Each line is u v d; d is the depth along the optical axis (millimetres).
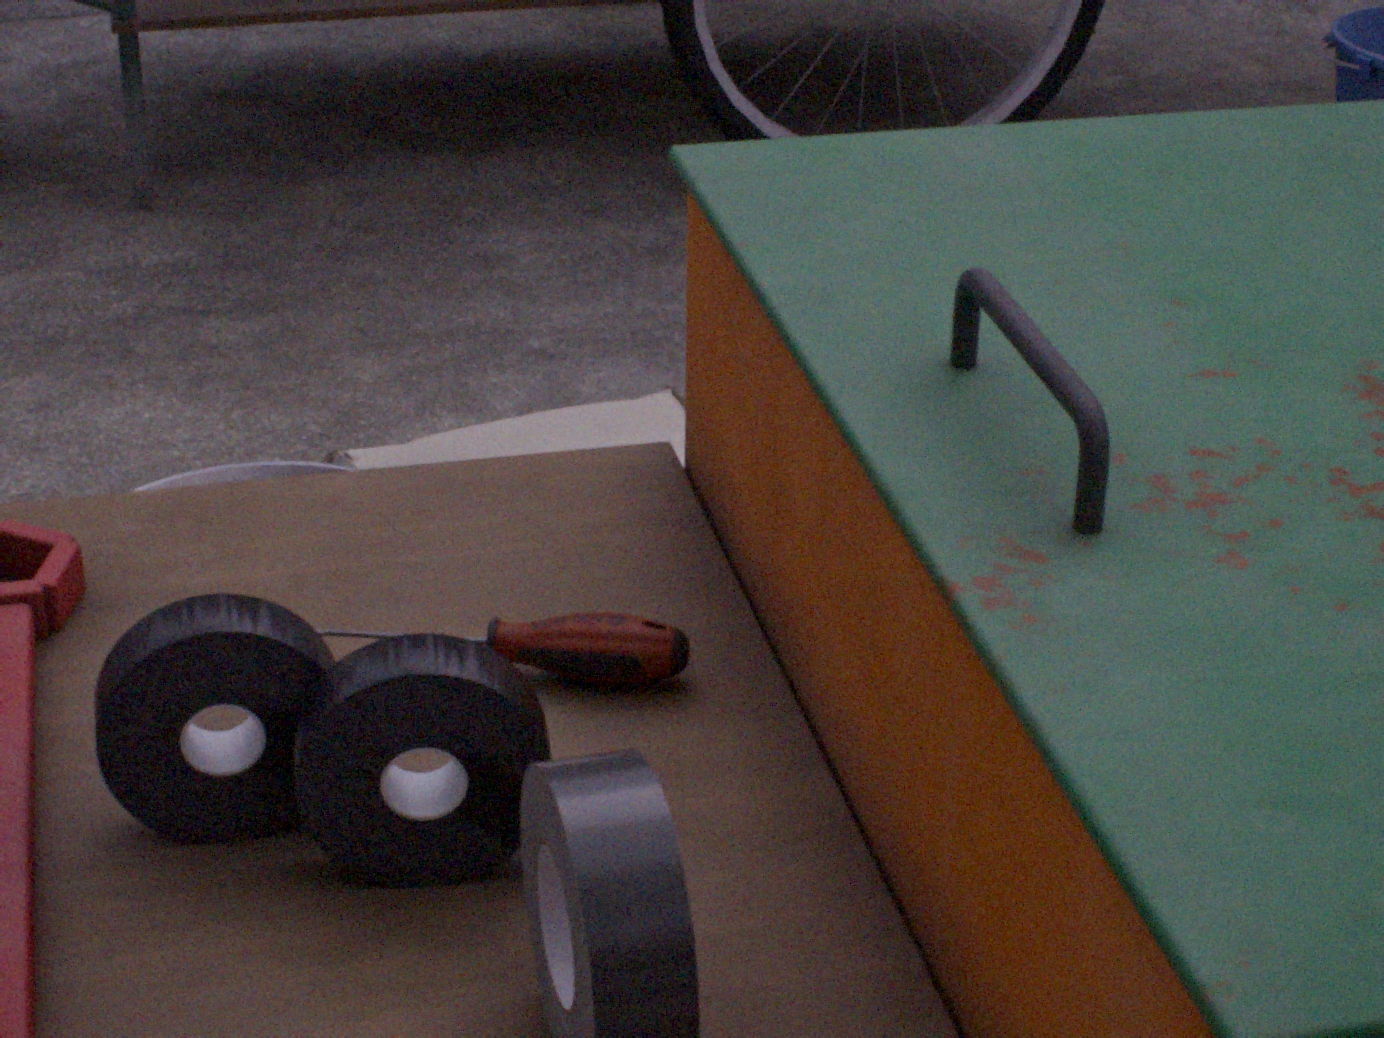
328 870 826
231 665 806
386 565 1006
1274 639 699
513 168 3288
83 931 795
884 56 3725
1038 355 773
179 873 823
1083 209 987
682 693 925
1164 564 736
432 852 812
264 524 1035
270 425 2612
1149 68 3696
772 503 942
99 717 804
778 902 815
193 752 826
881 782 829
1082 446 741
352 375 2722
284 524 1035
